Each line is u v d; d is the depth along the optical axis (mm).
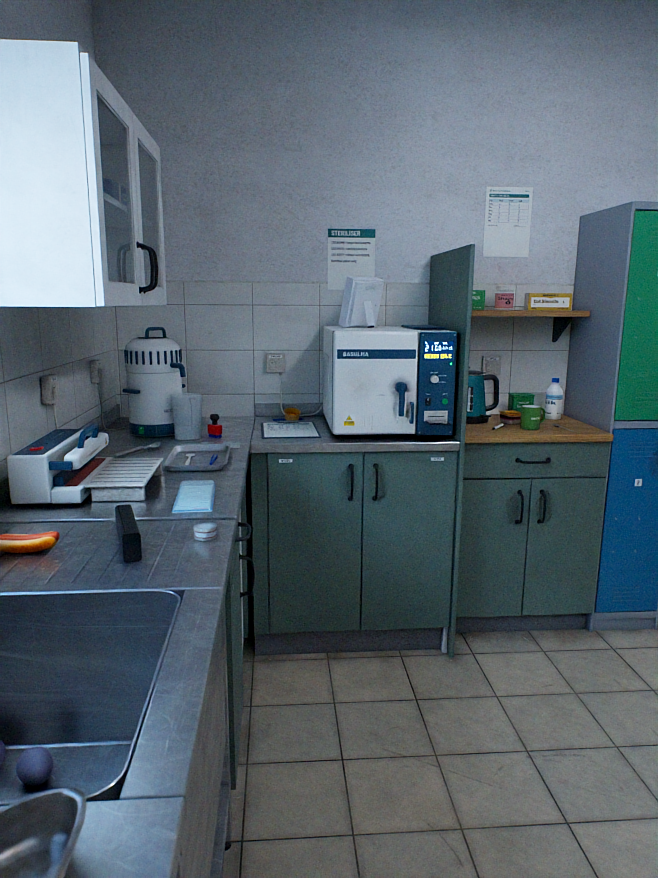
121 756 1196
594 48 2802
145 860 615
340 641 2693
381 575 2590
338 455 2473
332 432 2522
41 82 1424
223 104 2738
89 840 638
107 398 2806
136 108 2716
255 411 3005
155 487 1847
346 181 2839
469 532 2709
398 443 2461
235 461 2154
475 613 2790
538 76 2809
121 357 2924
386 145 2821
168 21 2657
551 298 2880
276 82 2735
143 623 1199
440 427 2496
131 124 1844
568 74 2816
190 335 2927
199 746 871
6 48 1405
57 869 552
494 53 2776
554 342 3061
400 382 2421
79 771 1158
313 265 2903
